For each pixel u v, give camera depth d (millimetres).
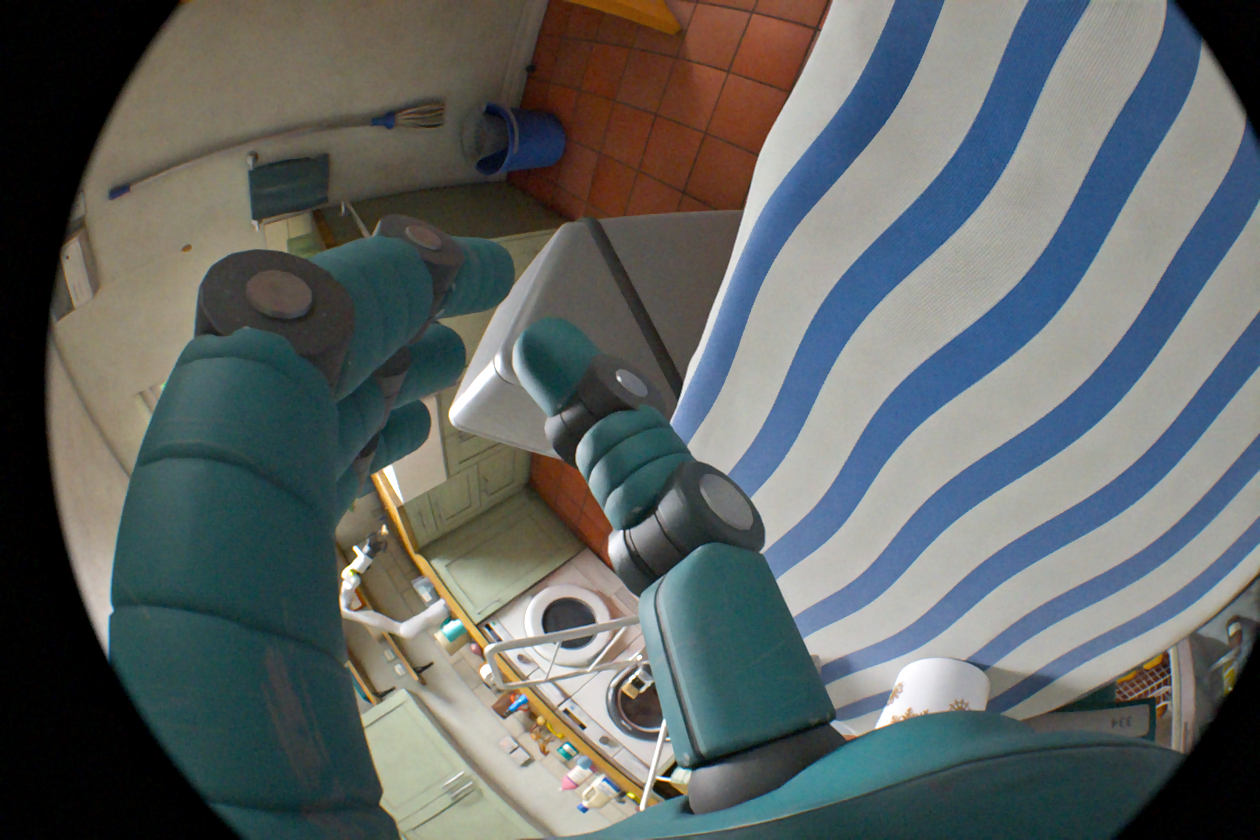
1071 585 153
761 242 211
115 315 506
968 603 200
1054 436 148
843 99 154
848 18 136
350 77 892
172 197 570
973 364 166
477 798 1299
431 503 1875
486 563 2114
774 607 59
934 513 201
